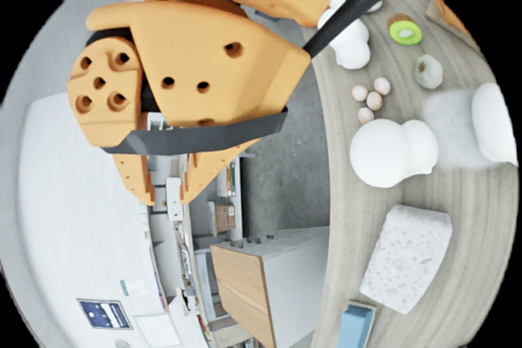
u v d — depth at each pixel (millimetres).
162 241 2022
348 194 241
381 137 130
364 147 148
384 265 141
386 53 136
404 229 126
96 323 1167
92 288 1319
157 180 2032
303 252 831
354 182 230
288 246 814
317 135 1303
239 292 894
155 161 2012
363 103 199
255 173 2150
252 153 2192
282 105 51
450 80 62
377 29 128
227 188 2089
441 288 84
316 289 827
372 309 172
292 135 1556
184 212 1719
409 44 94
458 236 80
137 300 1721
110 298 1469
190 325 2127
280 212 1763
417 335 85
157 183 2032
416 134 108
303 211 1486
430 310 86
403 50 109
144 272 1854
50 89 965
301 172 1490
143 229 1906
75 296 1073
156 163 2021
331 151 264
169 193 1680
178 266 2141
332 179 267
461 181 81
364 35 137
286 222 1686
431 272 86
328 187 1246
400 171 123
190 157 82
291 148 1581
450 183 97
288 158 1626
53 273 886
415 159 116
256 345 2086
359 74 191
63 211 1189
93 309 1221
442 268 93
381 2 82
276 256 742
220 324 1856
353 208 233
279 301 691
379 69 158
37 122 723
